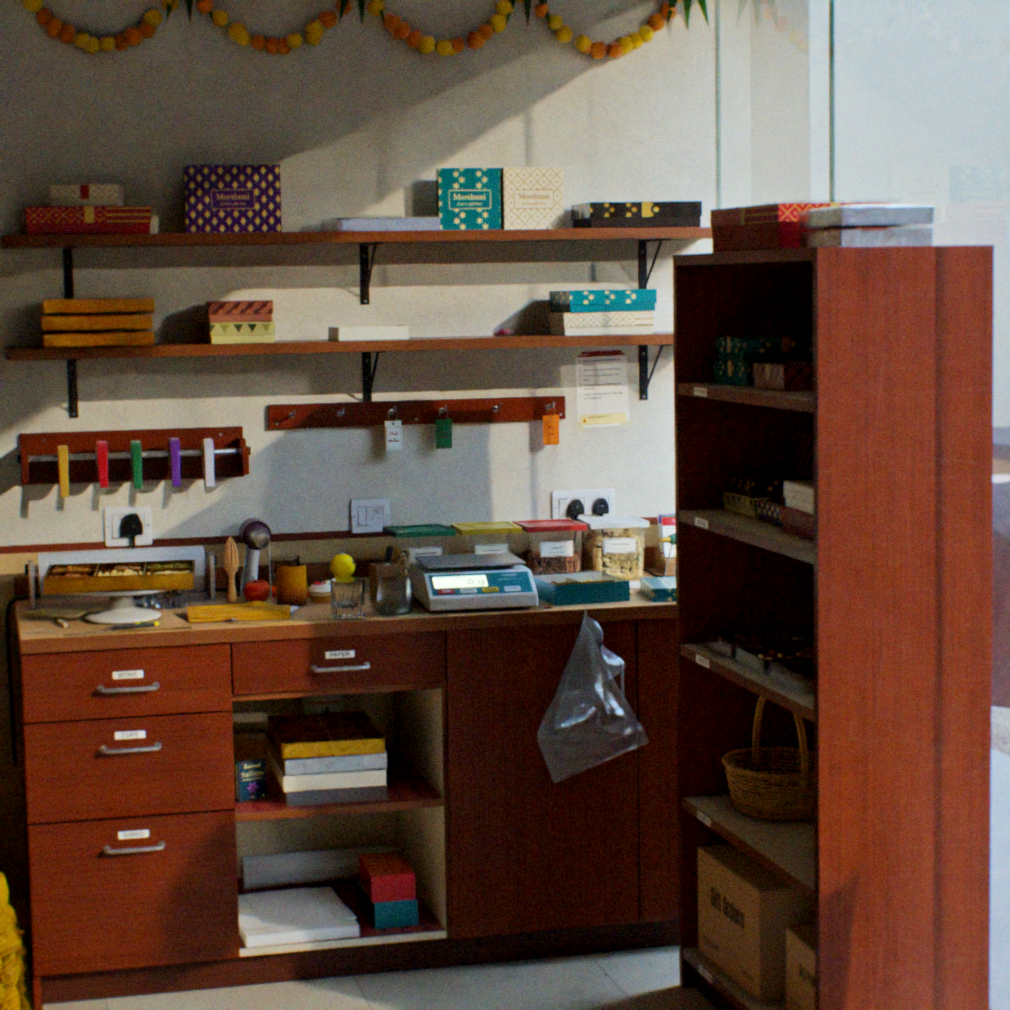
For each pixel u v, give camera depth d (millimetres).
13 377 5613
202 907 5182
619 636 5368
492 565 5390
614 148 5936
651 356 6018
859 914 4353
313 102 5729
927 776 4359
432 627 5236
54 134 5579
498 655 5298
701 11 5958
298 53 5707
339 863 5773
